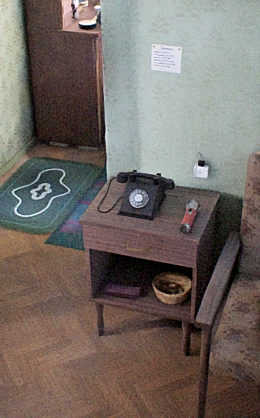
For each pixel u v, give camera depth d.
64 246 3.818
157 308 2.952
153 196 2.812
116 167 3.118
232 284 2.803
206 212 2.818
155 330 3.172
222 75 2.721
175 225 2.738
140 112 2.937
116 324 3.219
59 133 4.919
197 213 2.814
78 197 4.288
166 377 2.902
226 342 2.475
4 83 4.476
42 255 3.750
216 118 2.820
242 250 2.824
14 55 4.552
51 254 3.755
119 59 2.854
